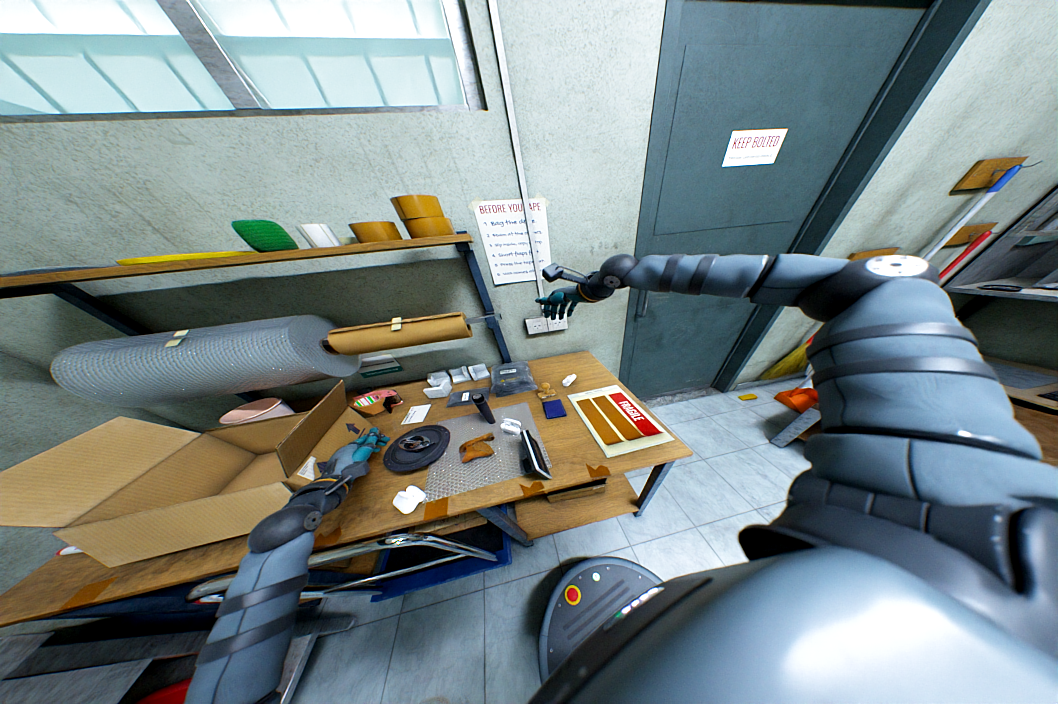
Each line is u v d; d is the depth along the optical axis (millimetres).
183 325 687
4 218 486
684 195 823
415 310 805
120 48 416
